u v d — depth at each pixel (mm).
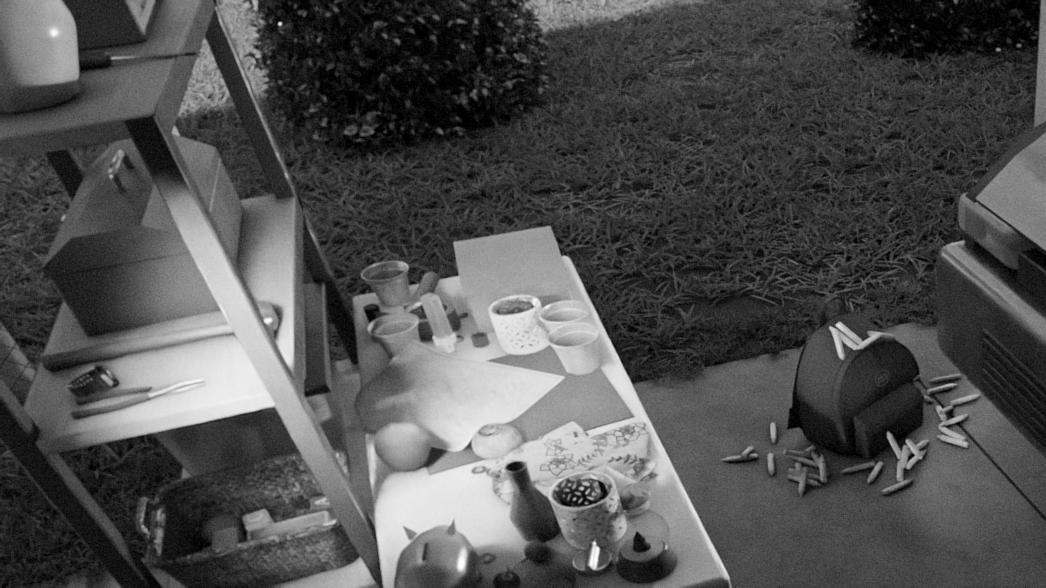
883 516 2689
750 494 2760
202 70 5830
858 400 2790
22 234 4090
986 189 2578
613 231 3961
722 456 2893
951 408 3050
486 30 4871
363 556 1688
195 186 1258
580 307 2075
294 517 1855
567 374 1997
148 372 1489
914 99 5259
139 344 1520
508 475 1529
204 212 1264
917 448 2877
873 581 2496
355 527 1647
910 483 2798
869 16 5811
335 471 1569
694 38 6203
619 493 1639
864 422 2799
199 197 1261
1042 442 2464
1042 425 2435
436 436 1831
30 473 1369
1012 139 4795
